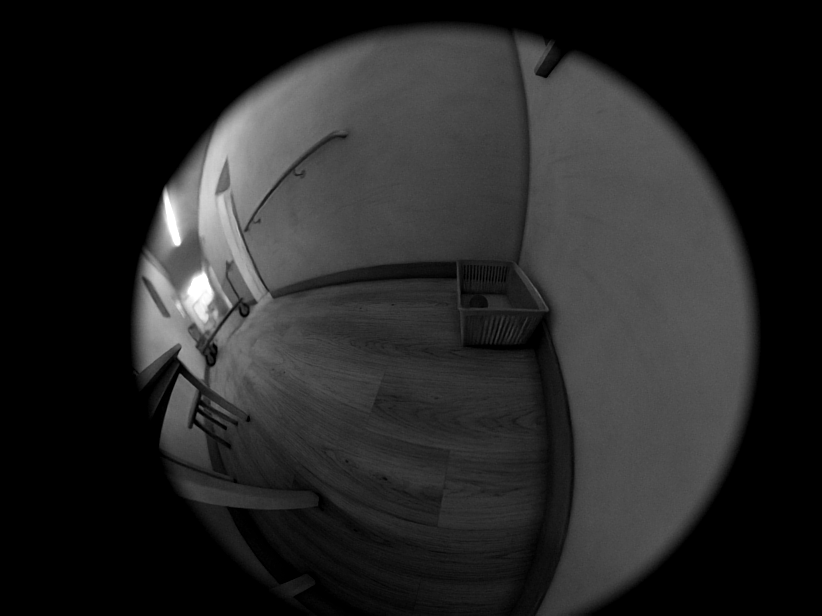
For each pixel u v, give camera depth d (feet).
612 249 0.416
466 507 0.631
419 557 0.293
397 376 1.385
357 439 0.976
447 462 0.883
